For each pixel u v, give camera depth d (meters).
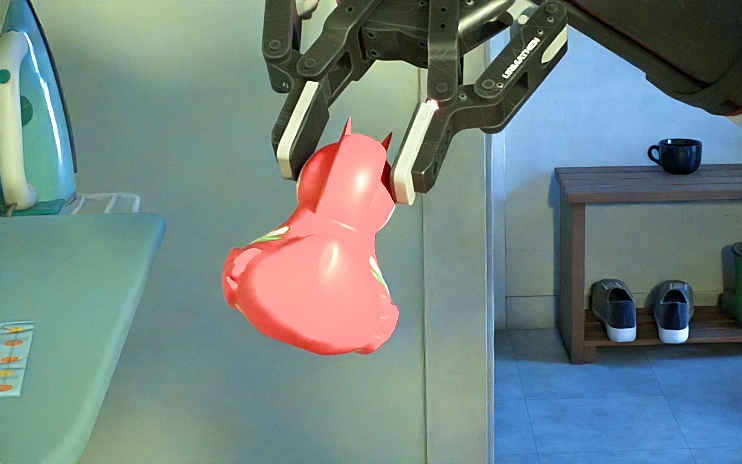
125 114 2.533
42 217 1.907
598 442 3.499
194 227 2.578
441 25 0.666
